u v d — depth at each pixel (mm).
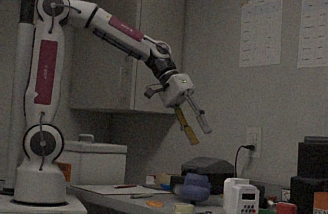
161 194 1743
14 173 1603
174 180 1841
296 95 1776
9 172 1603
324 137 1531
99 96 2282
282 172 1795
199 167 1818
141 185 1965
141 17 2123
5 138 2315
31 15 1640
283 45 1839
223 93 2054
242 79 1980
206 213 1313
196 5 2228
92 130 2603
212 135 2083
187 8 2274
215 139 2067
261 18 1929
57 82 1474
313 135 1708
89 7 1489
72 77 2493
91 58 2366
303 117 1746
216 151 2057
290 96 1795
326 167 1422
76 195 1719
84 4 1494
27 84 1483
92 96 2330
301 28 1781
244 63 1977
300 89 1765
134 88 2104
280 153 1808
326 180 1365
